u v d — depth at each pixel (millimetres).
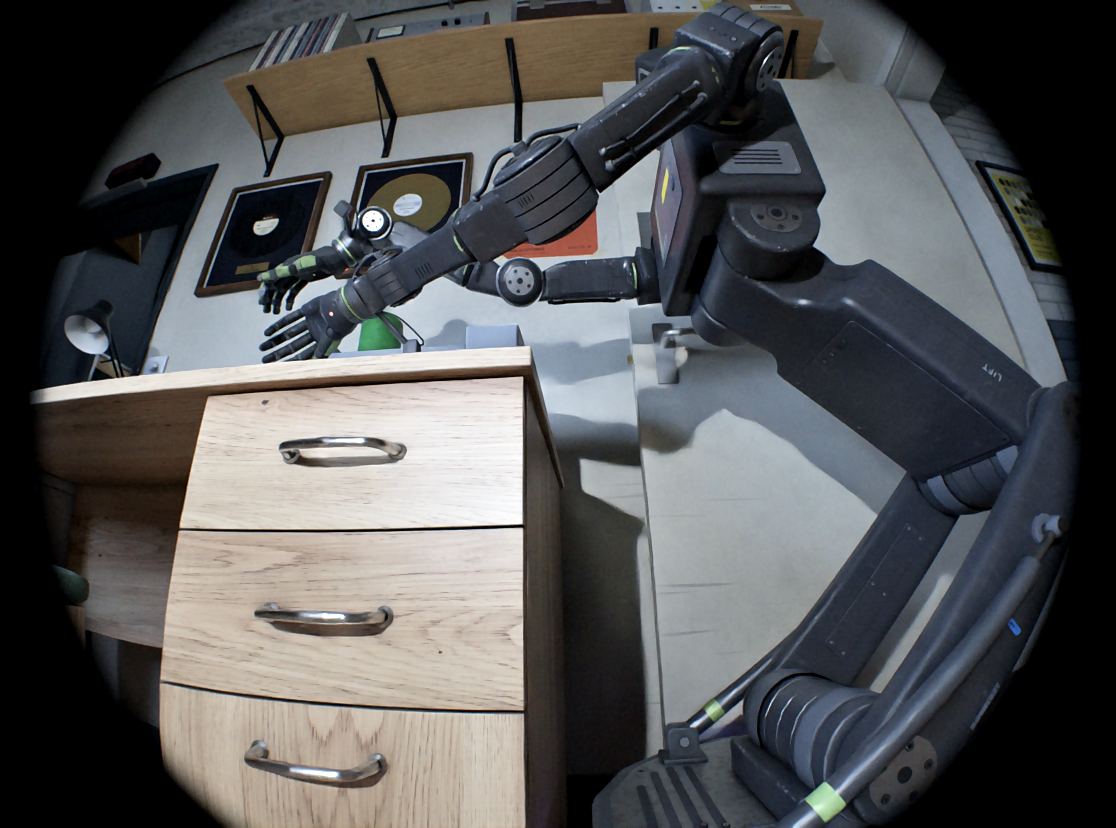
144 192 1724
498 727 397
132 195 1722
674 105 461
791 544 904
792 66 1455
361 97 1613
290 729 404
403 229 841
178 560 471
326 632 436
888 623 575
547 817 508
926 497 625
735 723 797
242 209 1581
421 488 483
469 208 491
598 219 1439
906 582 592
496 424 503
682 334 1026
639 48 1485
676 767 544
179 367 1363
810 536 907
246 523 482
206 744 399
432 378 530
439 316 1349
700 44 458
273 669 426
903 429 580
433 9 2029
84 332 1040
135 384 538
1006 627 339
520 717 400
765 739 476
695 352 1072
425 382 528
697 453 986
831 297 541
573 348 1279
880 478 936
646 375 1060
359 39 1662
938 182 1225
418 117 1698
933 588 847
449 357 515
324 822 371
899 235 1159
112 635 897
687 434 1003
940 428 529
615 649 1002
